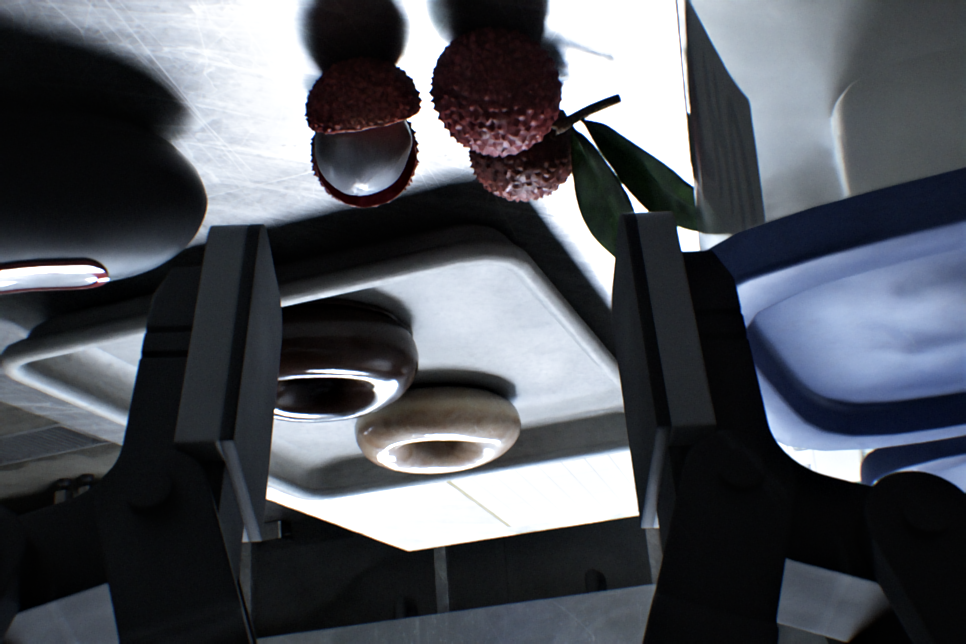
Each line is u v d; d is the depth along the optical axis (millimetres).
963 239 199
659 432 138
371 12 351
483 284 528
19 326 542
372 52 369
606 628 3110
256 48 363
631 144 363
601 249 511
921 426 306
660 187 363
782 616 139
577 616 3148
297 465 747
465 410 631
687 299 150
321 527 4006
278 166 428
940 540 126
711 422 137
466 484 837
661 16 363
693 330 147
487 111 346
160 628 120
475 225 473
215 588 123
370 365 531
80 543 132
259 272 158
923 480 131
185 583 124
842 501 135
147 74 371
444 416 628
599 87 396
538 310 560
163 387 147
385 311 544
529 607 3205
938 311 244
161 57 364
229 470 141
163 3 340
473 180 448
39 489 4074
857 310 244
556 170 384
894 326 250
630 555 3880
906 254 203
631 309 155
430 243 470
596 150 372
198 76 374
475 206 467
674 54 382
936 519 126
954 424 304
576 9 357
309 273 484
